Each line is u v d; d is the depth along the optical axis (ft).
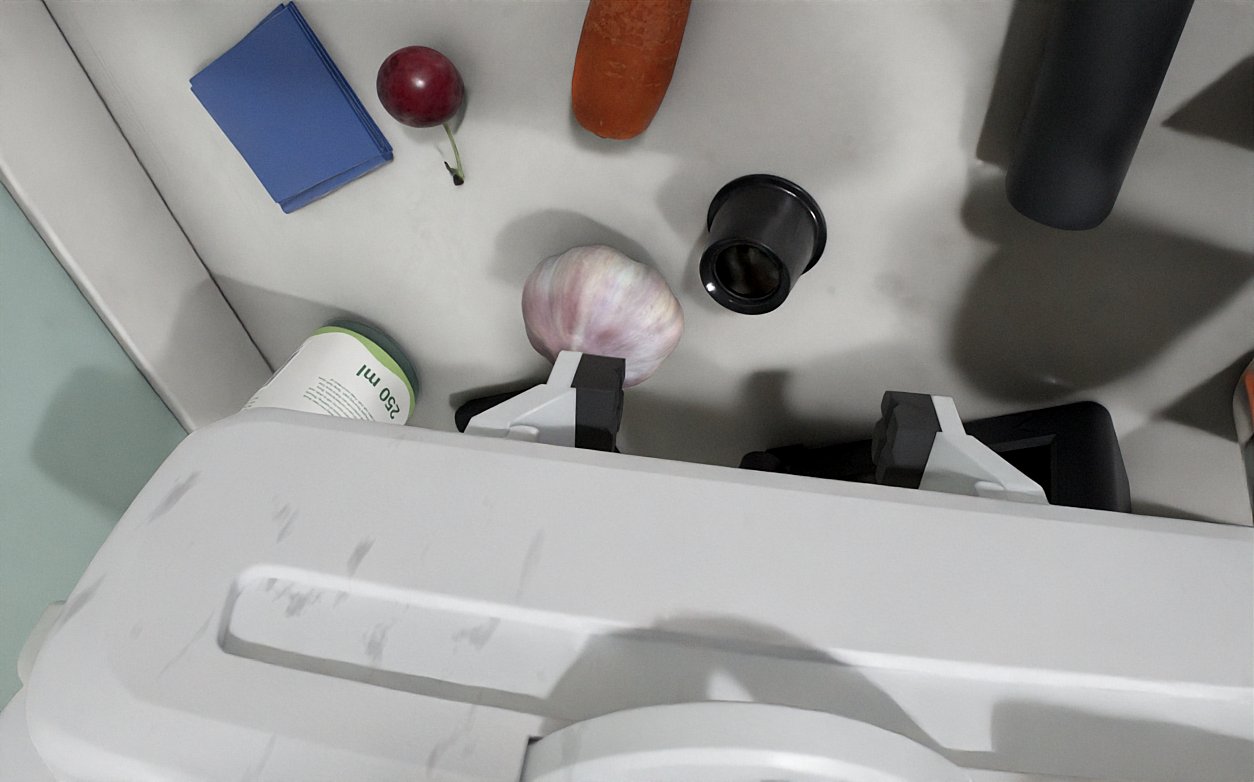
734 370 1.025
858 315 0.897
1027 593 0.366
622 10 0.666
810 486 0.427
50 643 0.310
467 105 0.896
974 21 0.642
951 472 0.520
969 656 0.334
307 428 0.443
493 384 1.229
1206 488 0.866
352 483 0.407
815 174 0.799
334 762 0.276
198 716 0.285
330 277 1.200
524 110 0.874
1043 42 0.631
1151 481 0.891
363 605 0.352
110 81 1.083
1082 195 0.616
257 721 0.287
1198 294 0.721
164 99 1.067
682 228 0.906
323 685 0.305
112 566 0.346
